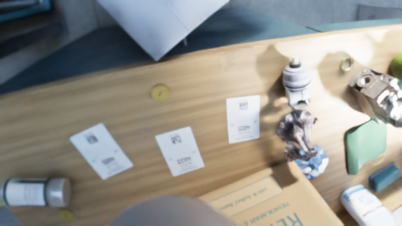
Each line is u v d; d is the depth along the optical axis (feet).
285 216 1.224
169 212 0.184
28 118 0.677
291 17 4.194
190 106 1.139
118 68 0.918
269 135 1.490
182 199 0.234
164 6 0.870
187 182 1.268
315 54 1.463
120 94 0.916
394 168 2.447
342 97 1.729
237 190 1.386
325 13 4.555
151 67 0.966
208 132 1.246
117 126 0.947
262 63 1.289
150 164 1.104
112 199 1.021
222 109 1.249
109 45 1.473
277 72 1.362
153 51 0.906
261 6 3.814
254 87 1.314
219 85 1.193
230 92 1.242
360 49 1.656
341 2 4.660
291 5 4.106
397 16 4.111
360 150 2.045
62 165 0.819
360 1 4.909
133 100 0.961
